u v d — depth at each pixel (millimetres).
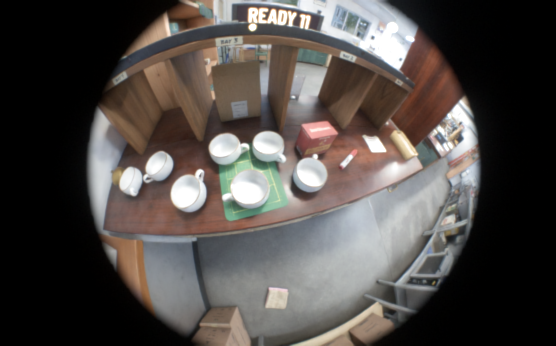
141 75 240
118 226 178
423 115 467
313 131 352
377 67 266
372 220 1262
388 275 893
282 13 231
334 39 200
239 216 298
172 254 537
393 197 1474
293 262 970
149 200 261
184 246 706
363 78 346
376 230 1198
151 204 257
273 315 667
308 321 645
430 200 1570
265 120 496
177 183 266
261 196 321
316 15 242
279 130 467
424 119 468
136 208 234
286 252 1013
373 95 577
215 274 801
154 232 222
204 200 280
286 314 683
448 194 1818
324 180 343
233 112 438
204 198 278
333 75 496
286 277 889
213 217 286
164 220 248
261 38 182
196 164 353
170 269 453
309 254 1023
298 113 553
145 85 284
